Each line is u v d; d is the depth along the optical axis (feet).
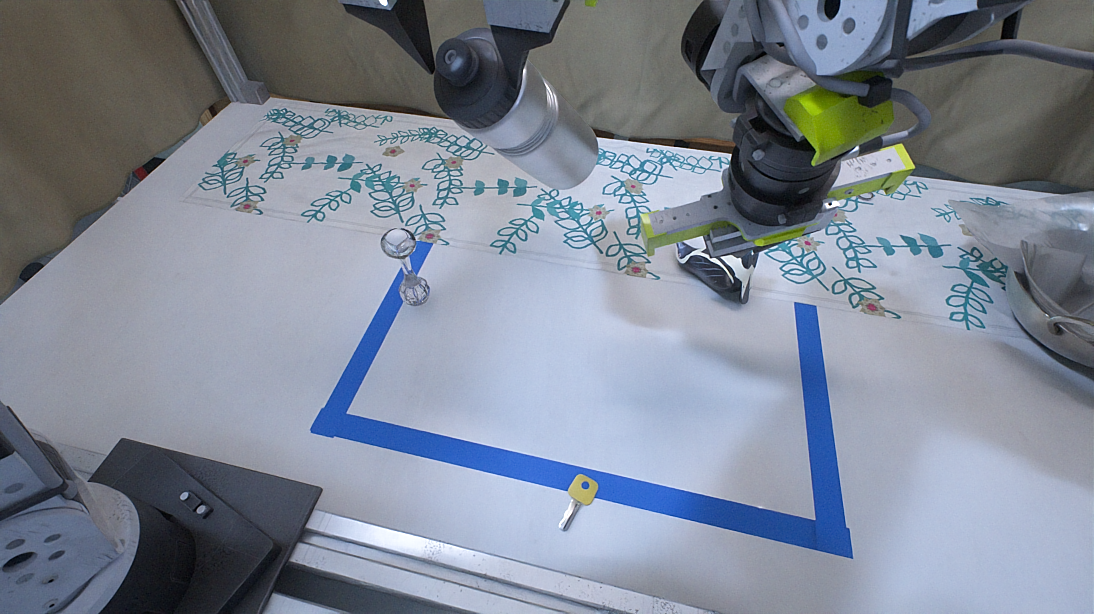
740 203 1.121
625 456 1.464
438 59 1.071
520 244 2.003
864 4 0.637
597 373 1.636
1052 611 1.213
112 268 1.951
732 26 0.857
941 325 1.735
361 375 1.641
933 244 1.976
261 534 1.154
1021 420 1.518
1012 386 1.590
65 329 1.772
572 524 1.349
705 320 1.764
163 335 1.751
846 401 1.564
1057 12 1.735
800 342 1.700
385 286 1.878
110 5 2.065
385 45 2.398
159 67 2.310
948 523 1.340
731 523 1.346
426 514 1.370
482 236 2.033
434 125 2.532
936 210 2.098
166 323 1.783
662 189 2.202
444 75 1.070
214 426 1.537
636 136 2.439
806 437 1.493
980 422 1.516
